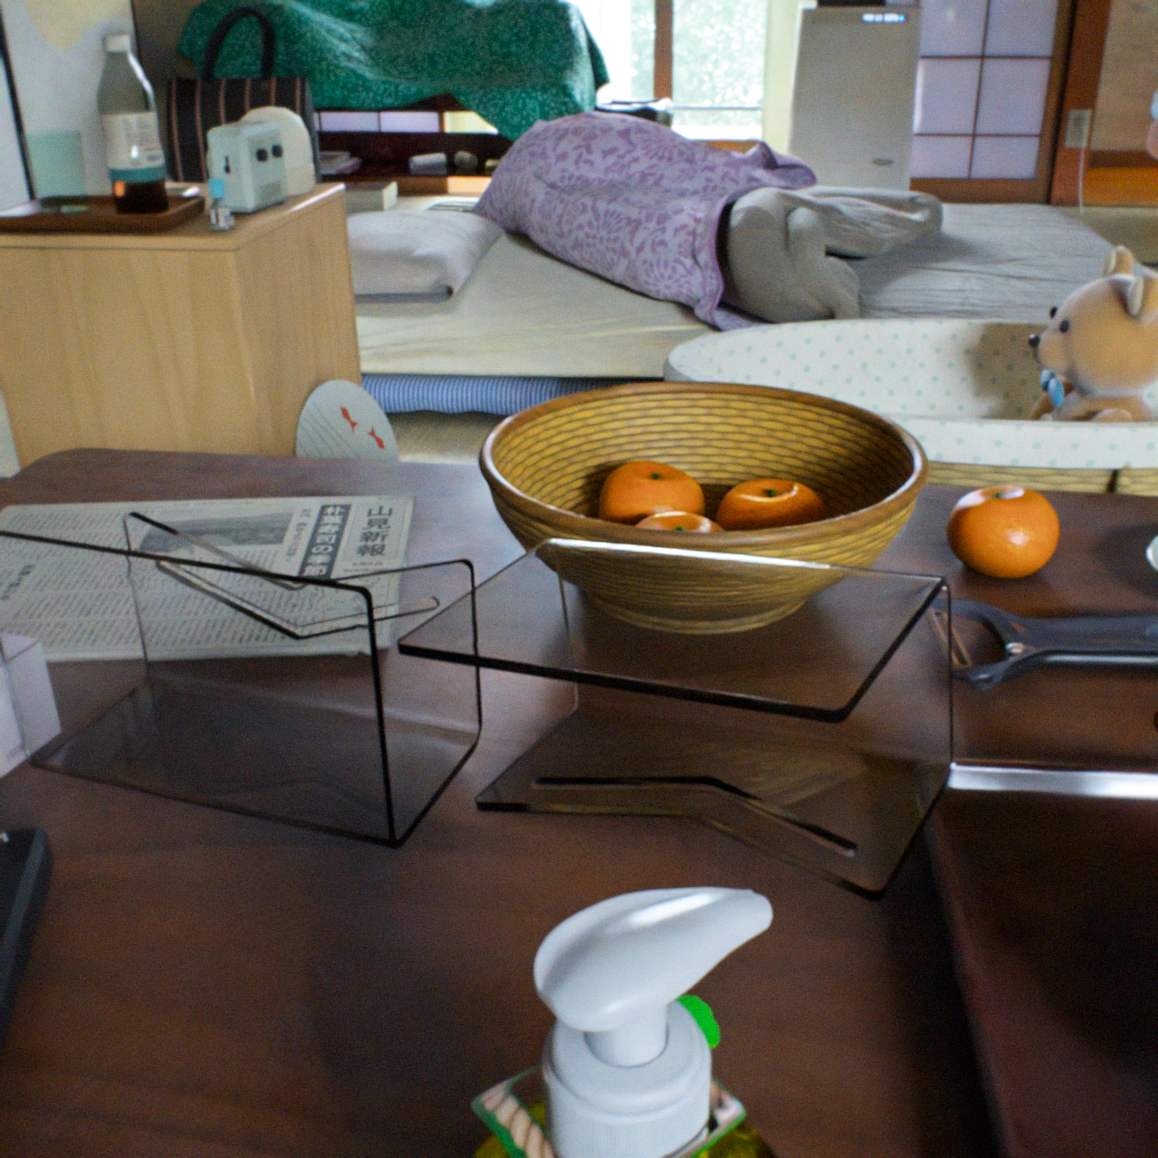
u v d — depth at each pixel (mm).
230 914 480
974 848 500
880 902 482
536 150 3053
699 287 2562
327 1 4071
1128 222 4001
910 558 761
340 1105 399
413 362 2347
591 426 783
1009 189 4317
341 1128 391
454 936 468
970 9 4120
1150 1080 395
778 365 1735
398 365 2331
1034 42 4134
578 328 2554
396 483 881
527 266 3093
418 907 483
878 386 1776
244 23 3881
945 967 451
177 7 4121
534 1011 434
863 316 2324
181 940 467
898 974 448
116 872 503
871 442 736
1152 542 733
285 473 901
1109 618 660
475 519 822
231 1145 385
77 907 484
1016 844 502
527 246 3314
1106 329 1446
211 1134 389
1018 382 1754
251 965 455
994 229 3013
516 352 2404
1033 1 4083
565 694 623
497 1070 411
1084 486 1379
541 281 2943
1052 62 4126
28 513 822
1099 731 588
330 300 1790
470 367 2316
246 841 520
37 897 475
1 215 1498
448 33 4062
